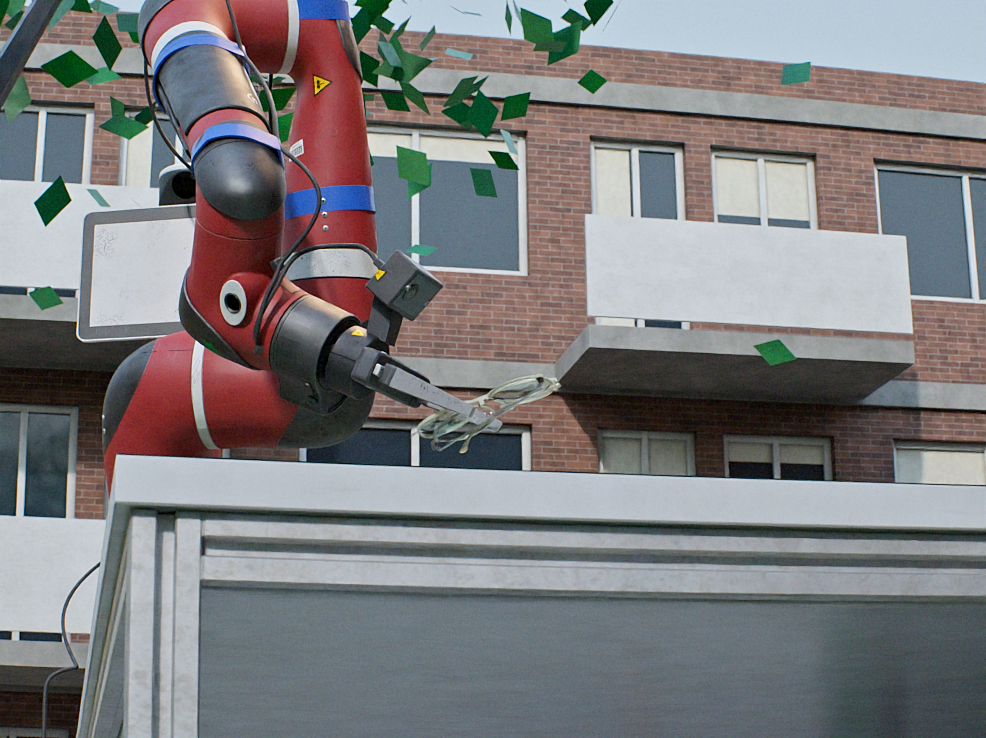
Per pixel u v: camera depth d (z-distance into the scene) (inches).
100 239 95.86
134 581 47.56
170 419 88.67
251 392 87.87
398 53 319.22
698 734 99.65
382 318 76.51
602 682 79.55
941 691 85.47
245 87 80.77
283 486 48.54
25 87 341.94
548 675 77.29
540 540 49.90
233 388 87.94
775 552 51.08
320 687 80.19
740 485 50.94
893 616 65.29
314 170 89.08
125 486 47.74
